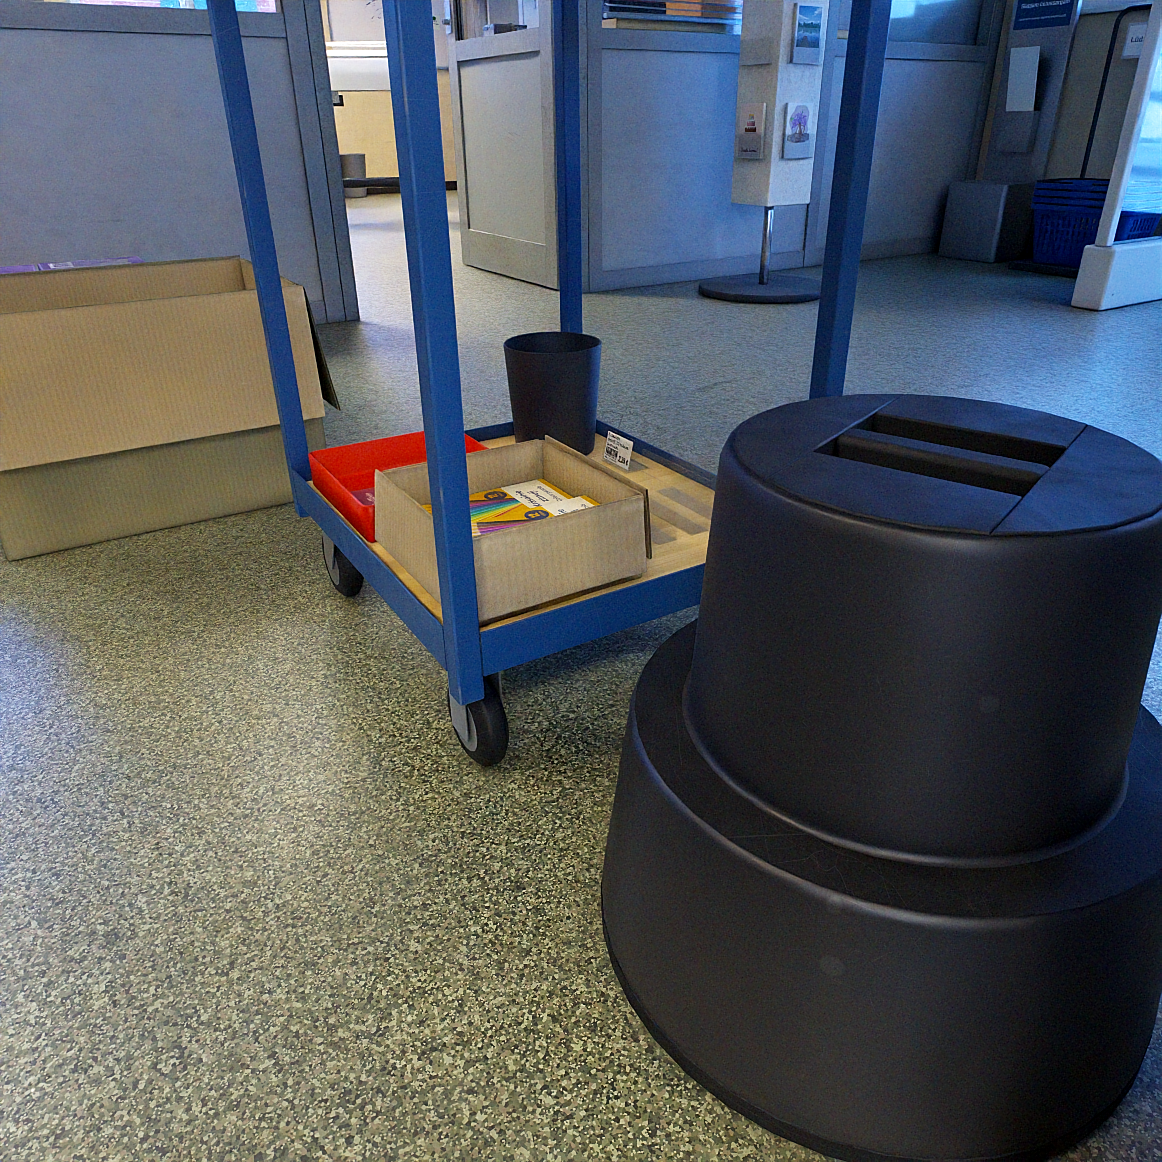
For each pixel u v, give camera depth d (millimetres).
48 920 729
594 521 825
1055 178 3918
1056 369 2280
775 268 3801
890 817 506
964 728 474
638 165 3277
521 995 663
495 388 2168
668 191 3387
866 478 503
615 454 1180
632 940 633
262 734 949
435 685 1028
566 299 1248
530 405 1163
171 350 1323
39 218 2390
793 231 3787
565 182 1176
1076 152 3816
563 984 671
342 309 2896
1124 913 491
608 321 2875
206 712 985
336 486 1025
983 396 2066
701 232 3540
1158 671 1040
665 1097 593
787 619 501
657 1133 572
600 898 745
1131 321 2799
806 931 505
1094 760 502
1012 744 477
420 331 640
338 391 2157
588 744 928
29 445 1264
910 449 549
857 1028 512
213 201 2593
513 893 750
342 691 1019
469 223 3887
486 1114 584
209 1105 591
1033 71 3728
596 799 853
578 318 1265
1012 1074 512
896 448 553
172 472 1403
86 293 1601
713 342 2591
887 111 3806
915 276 3627
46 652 1101
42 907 742
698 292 3340
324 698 1007
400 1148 565
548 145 3179
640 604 852
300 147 2659
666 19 3145
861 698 486
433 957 694
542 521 797
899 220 4094
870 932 488
